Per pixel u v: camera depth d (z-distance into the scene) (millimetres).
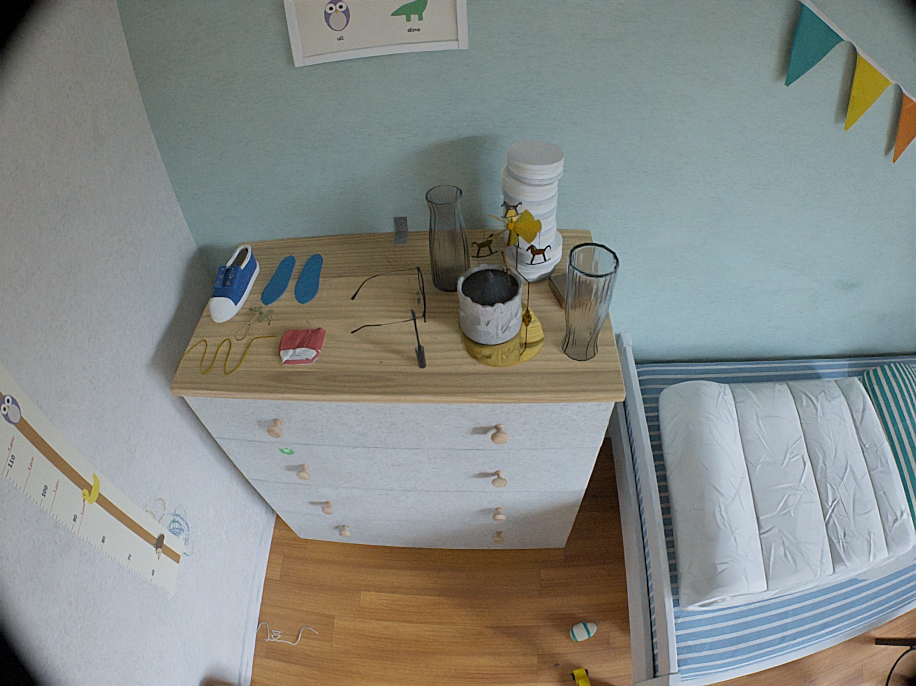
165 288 1045
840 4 622
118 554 778
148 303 976
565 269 1042
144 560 867
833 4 628
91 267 765
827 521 922
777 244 1123
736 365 1400
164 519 980
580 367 872
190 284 1161
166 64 797
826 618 854
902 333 1341
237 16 745
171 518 1011
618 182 1037
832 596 895
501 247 1097
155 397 999
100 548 724
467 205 1101
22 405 564
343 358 907
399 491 1158
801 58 727
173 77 824
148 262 968
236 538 1333
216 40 777
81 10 554
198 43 775
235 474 1377
